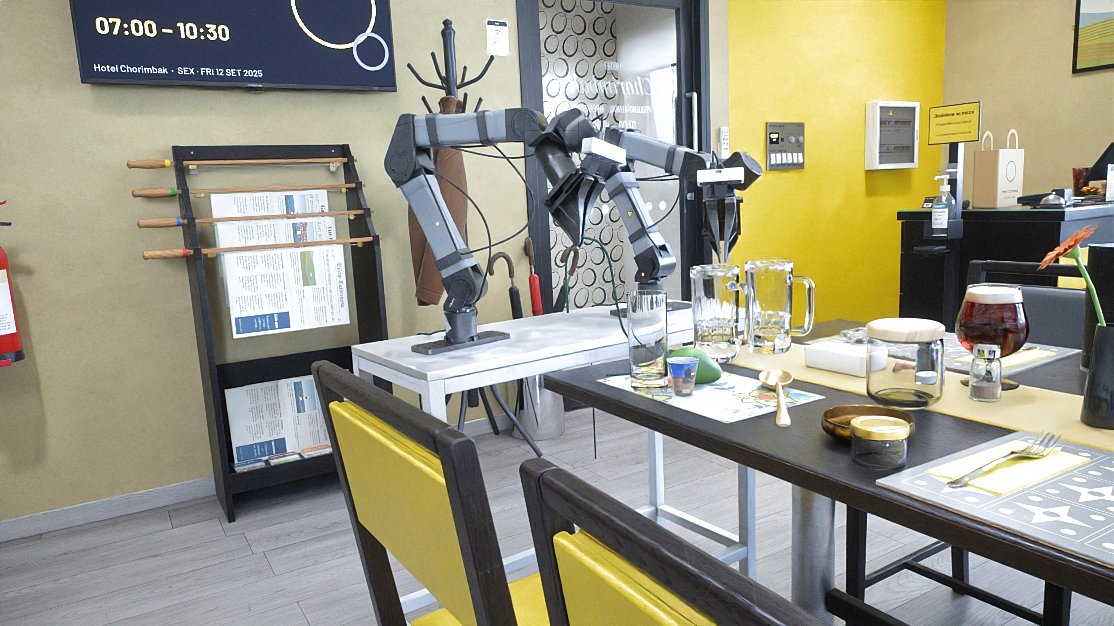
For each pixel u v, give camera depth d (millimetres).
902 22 4664
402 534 879
